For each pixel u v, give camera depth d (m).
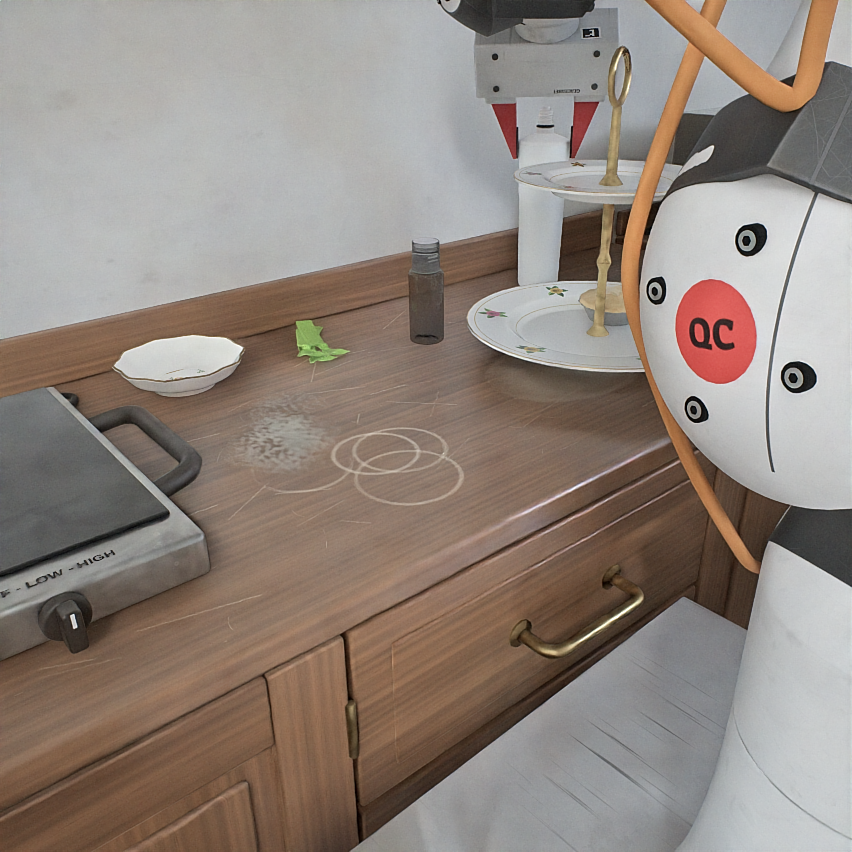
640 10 1.075
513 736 0.500
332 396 0.693
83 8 0.662
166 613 0.440
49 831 0.377
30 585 0.405
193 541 0.443
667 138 0.204
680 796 0.460
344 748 0.496
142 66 0.705
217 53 0.743
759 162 0.163
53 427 0.558
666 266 0.192
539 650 0.554
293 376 0.733
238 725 0.431
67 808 0.379
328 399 0.688
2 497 0.475
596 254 1.102
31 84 0.657
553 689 0.638
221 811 0.449
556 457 0.591
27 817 0.367
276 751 0.460
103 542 0.438
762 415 0.176
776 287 0.164
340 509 0.532
